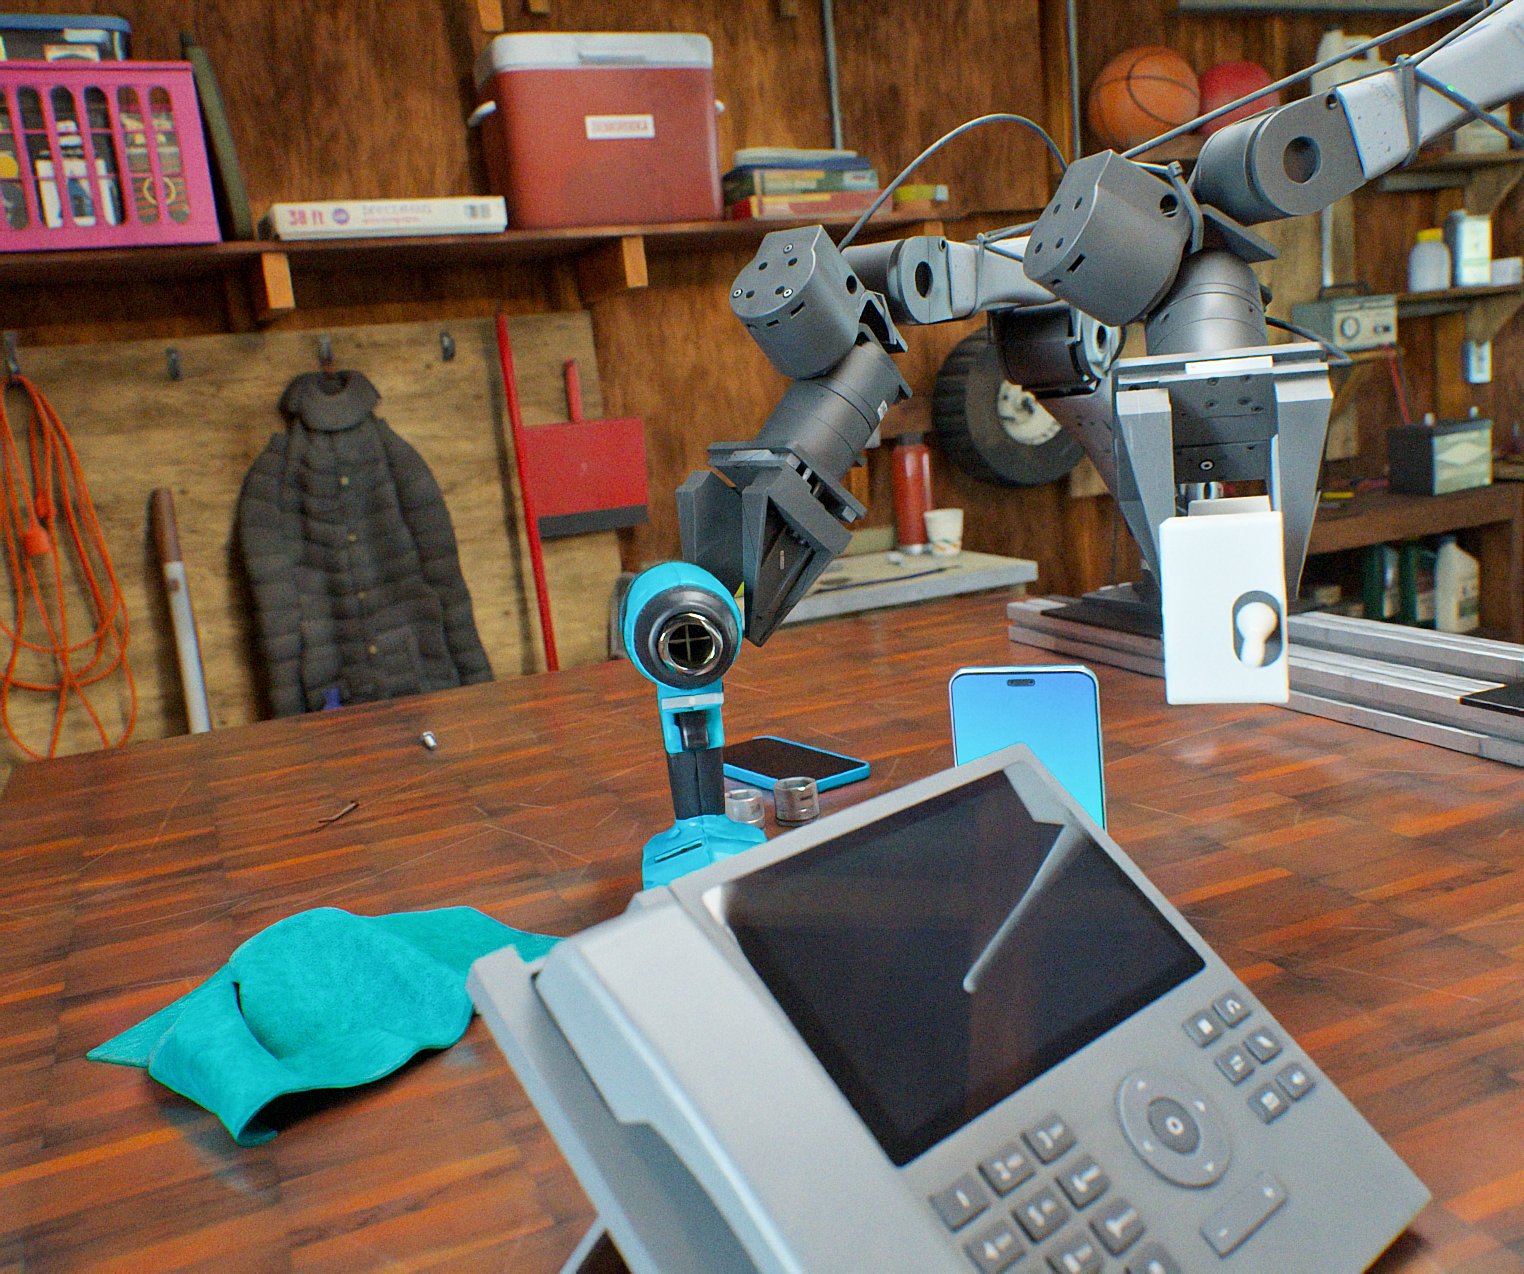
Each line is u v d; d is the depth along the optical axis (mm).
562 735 1302
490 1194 572
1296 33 3590
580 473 2820
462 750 1283
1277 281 3538
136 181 2212
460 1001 717
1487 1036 623
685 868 821
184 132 2227
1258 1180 465
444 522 2657
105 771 1336
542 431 2768
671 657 799
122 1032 759
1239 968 708
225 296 2672
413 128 2676
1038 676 690
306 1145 625
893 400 924
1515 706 951
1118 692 1268
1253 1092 498
